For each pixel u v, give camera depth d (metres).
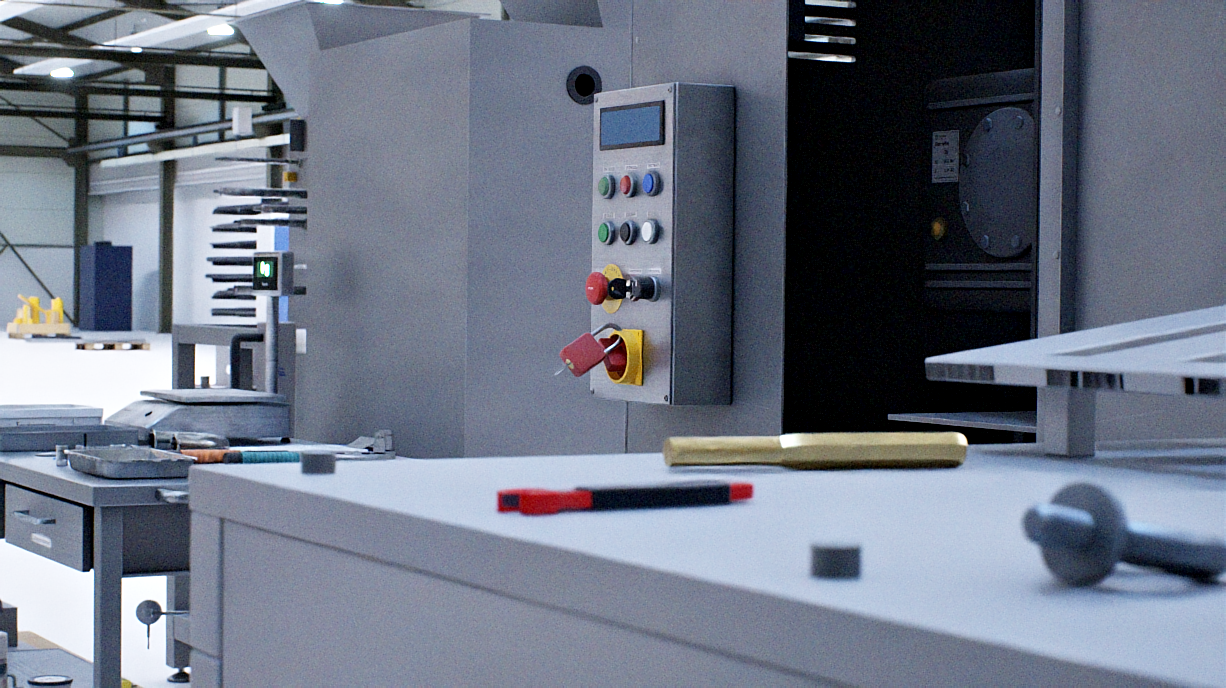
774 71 2.668
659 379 2.726
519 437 4.739
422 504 0.912
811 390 3.097
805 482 1.040
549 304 4.765
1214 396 1.089
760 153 2.694
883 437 1.121
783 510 0.906
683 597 0.699
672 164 2.701
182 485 4.044
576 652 0.762
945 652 0.587
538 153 4.744
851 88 3.116
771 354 2.674
